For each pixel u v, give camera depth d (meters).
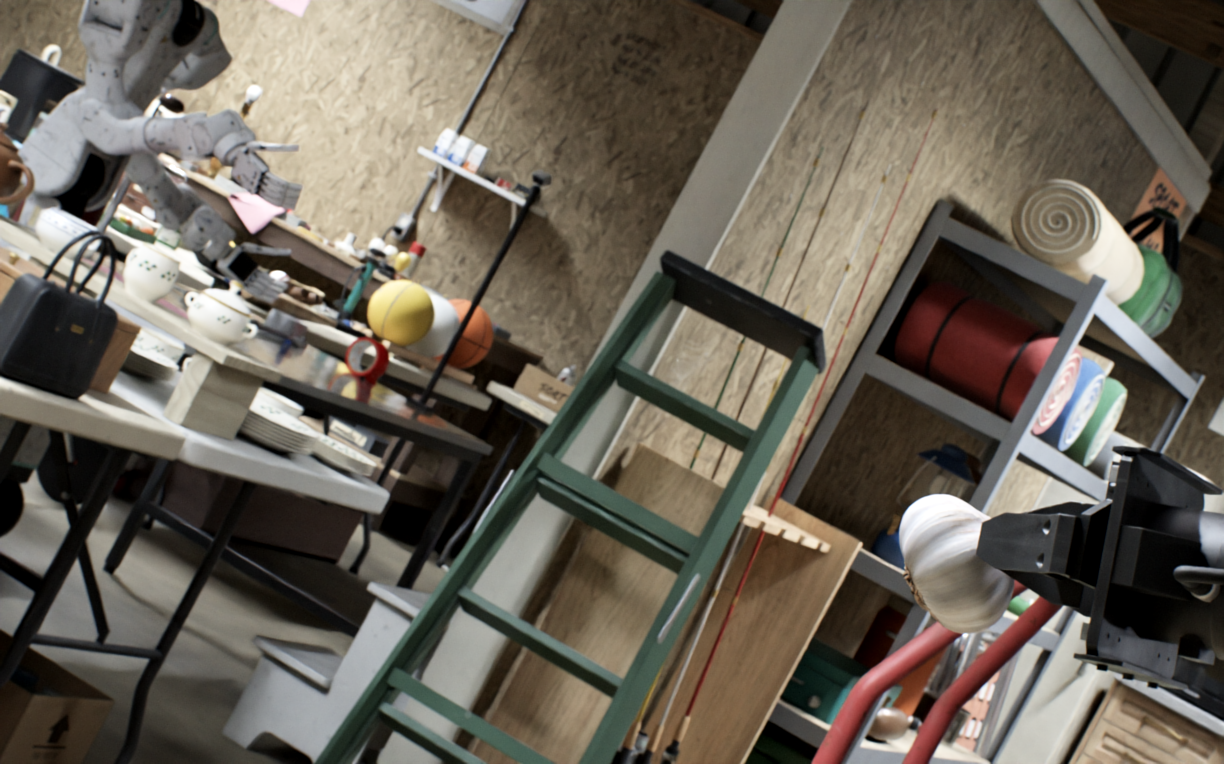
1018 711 8.300
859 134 6.407
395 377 9.327
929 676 7.701
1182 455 10.879
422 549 7.211
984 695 8.937
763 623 6.935
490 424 11.765
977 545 1.215
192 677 6.748
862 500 7.686
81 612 6.828
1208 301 10.935
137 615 7.144
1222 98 9.147
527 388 11.339
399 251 12.141
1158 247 9.073
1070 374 7.099
